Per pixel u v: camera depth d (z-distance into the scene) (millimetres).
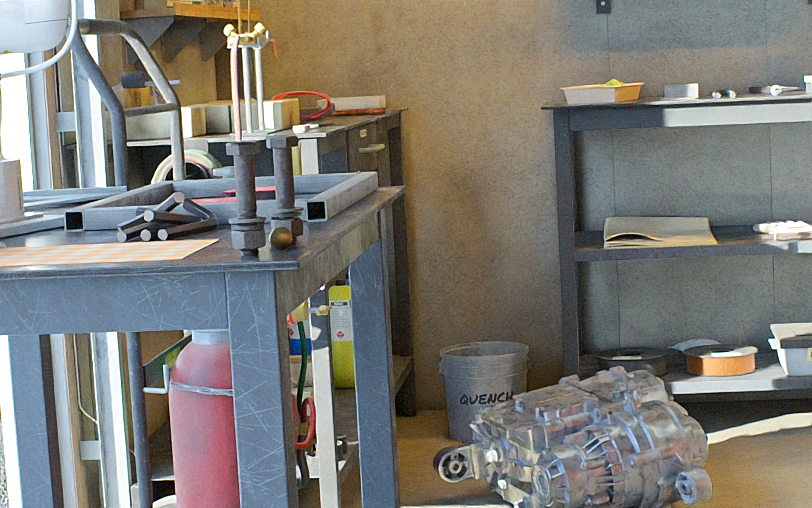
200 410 3017
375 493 2534
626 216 5069
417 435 4863
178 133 3348
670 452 3772
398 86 5097
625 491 3780
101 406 3692
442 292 5155
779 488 4072
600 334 5118
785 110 4486
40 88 3573
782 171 5005
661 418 3827
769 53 4970
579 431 3866
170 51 4547
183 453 3048
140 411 3005
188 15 4208
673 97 4579
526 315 5136
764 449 4471
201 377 3016
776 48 4966
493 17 5043
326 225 2002
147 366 3031
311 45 5110
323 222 2041
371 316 2503
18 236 2064
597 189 5069
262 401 1719
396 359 5055
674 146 5030
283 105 3831
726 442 4574
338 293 4622
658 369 4693
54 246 1912
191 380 3022
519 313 5137
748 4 4960
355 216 2097
